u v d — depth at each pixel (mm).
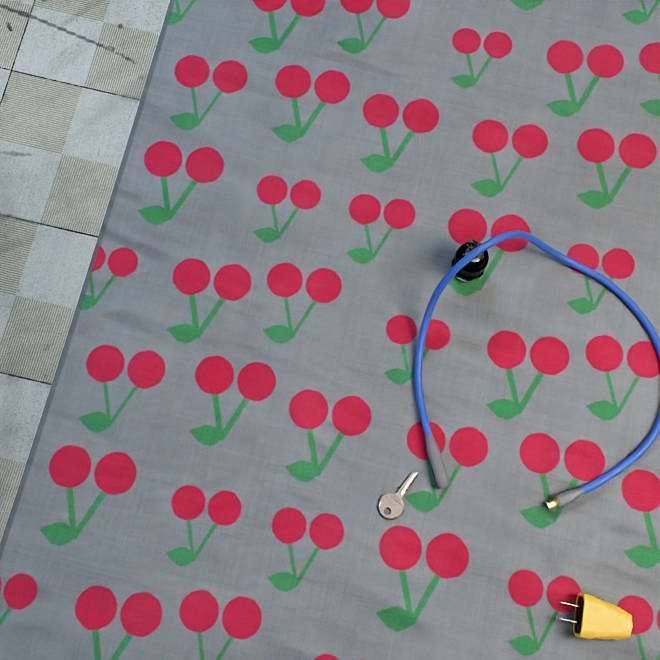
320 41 931
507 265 872
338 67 924
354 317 861
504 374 846
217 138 906
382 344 854
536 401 840
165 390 846
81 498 823
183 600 801
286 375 848
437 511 817
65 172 1879
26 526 818
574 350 851
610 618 775
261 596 801
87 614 799
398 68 923
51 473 829
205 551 811
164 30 935
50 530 817
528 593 800
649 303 861
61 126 1903
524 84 917
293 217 886
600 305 861
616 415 836
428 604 798
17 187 1872
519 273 870
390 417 838
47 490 825
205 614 798
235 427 837
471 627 794
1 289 1820
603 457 827
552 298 864
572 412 837
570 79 918
